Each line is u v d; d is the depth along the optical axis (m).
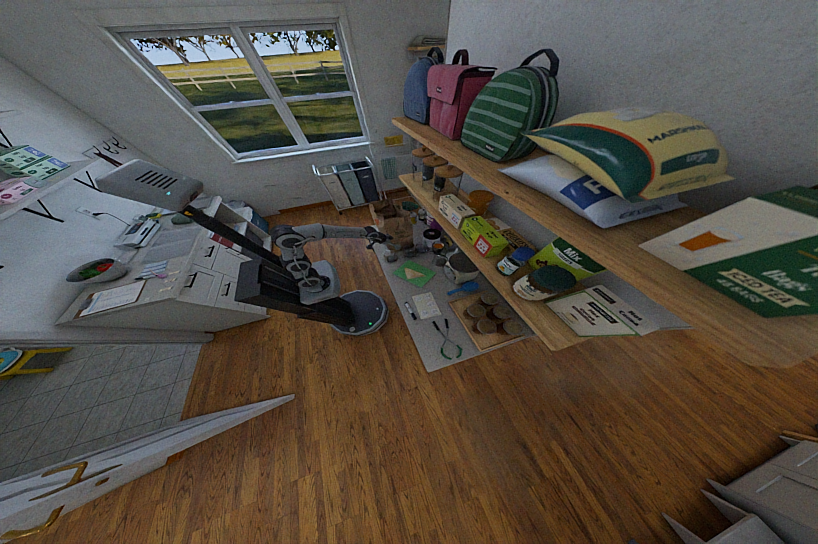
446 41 0.647
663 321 0.422
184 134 1.858
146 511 1.087
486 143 0.455
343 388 1.441
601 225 0.276
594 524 0.995
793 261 0.167
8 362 1.469
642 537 0.963
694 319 0.205
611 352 1.525
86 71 1.391
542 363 1.494
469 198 0.723
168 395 1.459
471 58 0.588
